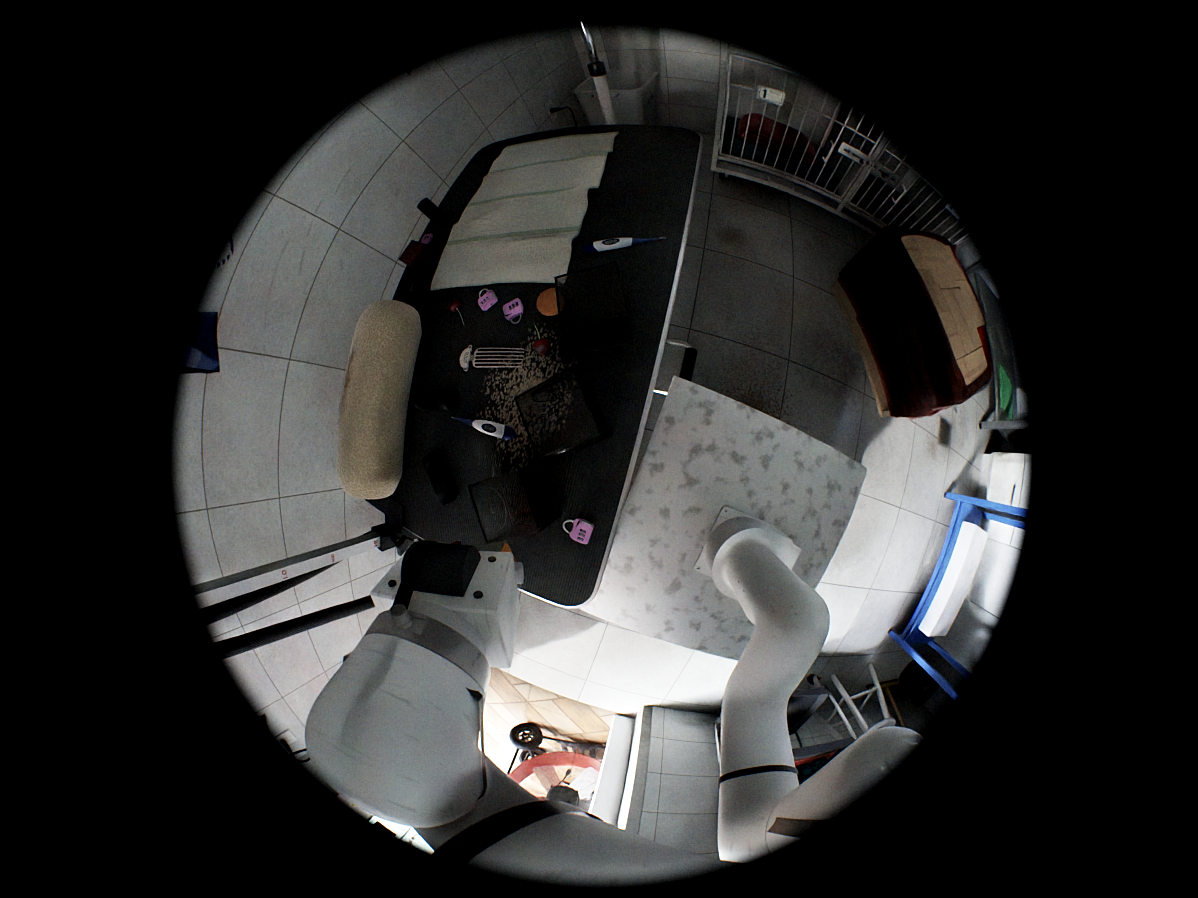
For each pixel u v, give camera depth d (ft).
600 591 1.613
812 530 1.341
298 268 0.742
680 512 1.503
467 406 1.303
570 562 1.226
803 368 2.719
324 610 1.112
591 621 3.368
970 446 1.862
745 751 0.416
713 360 2.951
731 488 1.442
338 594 1.602
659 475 1.519
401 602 0.371
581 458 1.196
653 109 2.097
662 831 0.979
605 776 2.071
